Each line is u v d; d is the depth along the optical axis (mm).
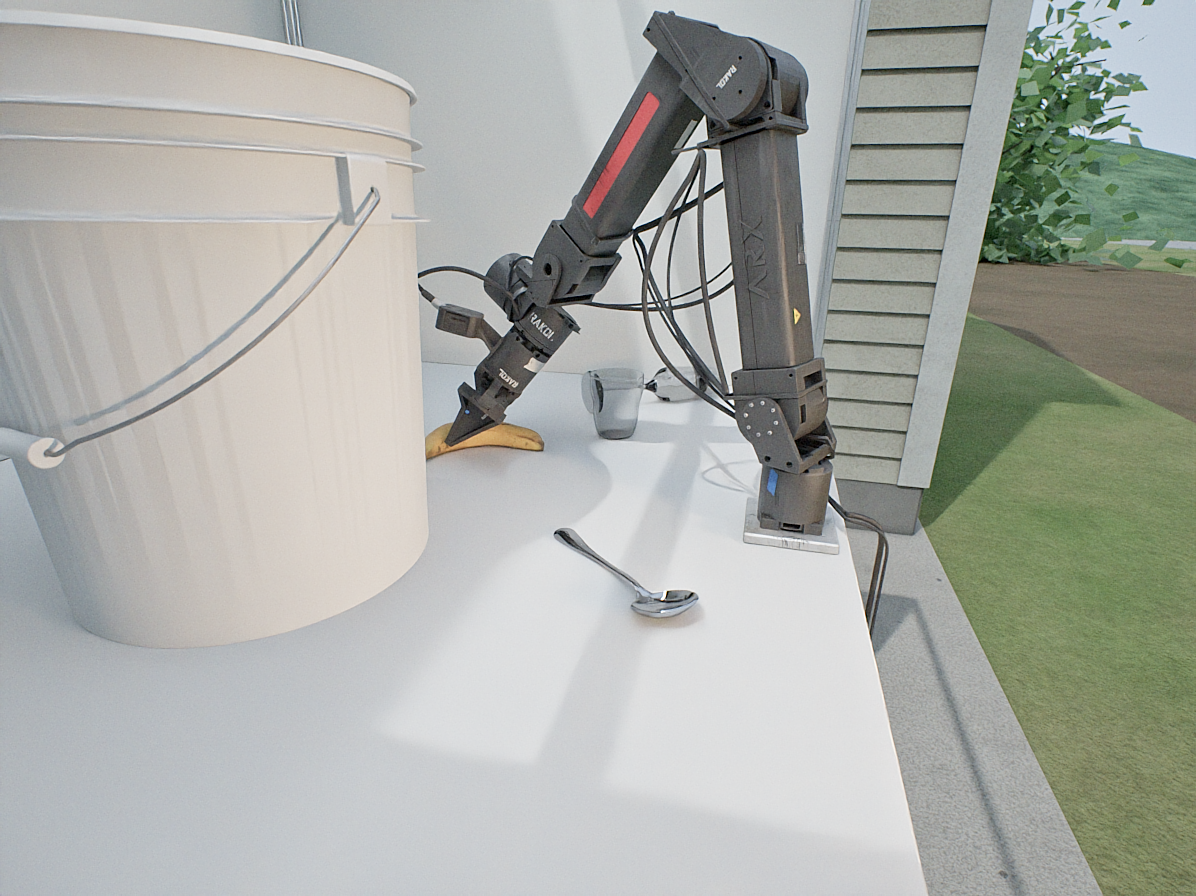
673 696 387
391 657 416
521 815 309
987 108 1978
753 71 466
